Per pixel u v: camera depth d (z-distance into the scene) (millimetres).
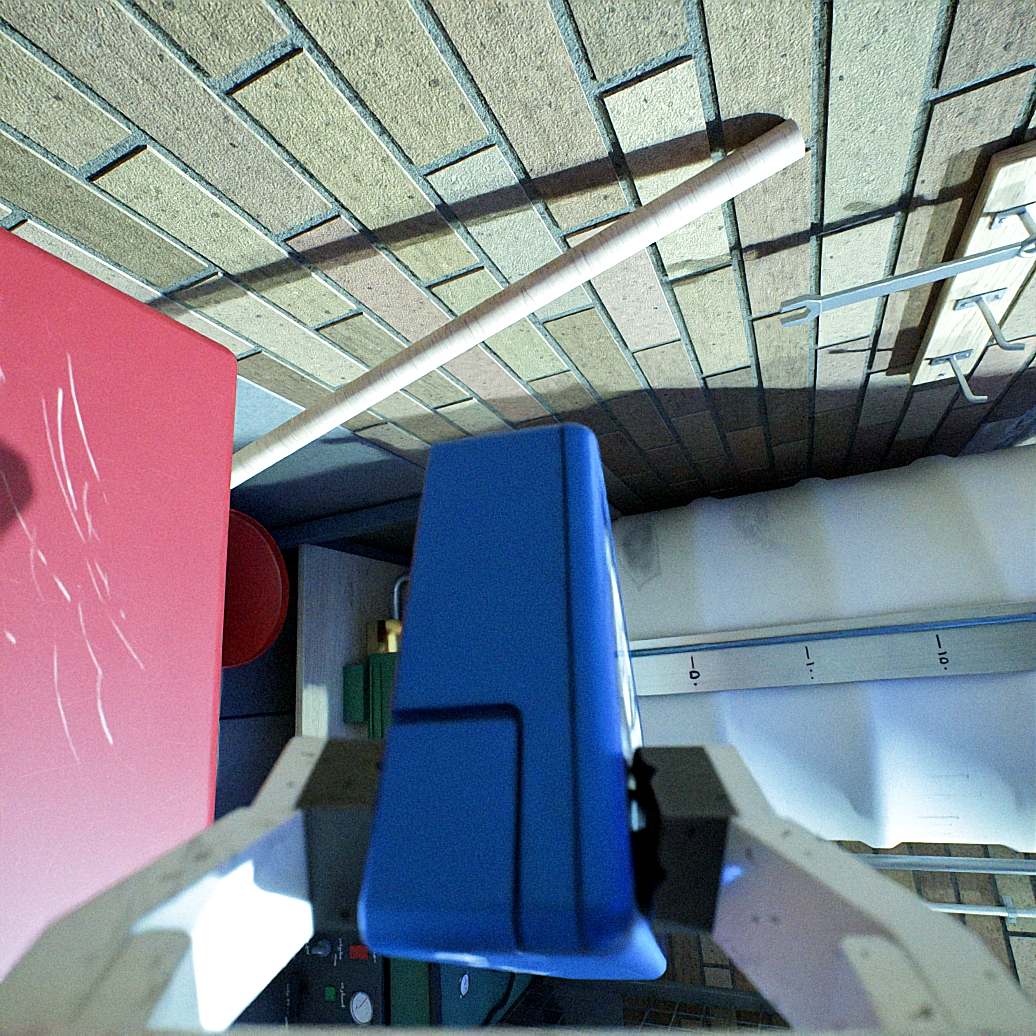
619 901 60
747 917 70
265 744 1325
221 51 349
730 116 417
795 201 499
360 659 1400
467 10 338
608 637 78
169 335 335
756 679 876
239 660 1031
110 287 309
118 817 268
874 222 530
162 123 391
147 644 294
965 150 458
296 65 361
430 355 511
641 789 83
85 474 281
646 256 555
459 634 81
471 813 67
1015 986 51
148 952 51
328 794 73
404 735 74
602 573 84
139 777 279
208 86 372
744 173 426
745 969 71
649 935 86
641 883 81
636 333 682
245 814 69
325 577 1341
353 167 436
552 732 70
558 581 83
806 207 506
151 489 310
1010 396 934
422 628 83
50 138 396
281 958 70
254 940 66
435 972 1041
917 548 861
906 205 517
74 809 253
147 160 416
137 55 348
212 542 338
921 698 807
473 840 65
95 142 401
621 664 100
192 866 61
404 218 488
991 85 406
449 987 1112
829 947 61
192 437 338
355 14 335
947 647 787
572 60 373
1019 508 837
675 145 436
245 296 568
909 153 462
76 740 258
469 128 412
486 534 90
